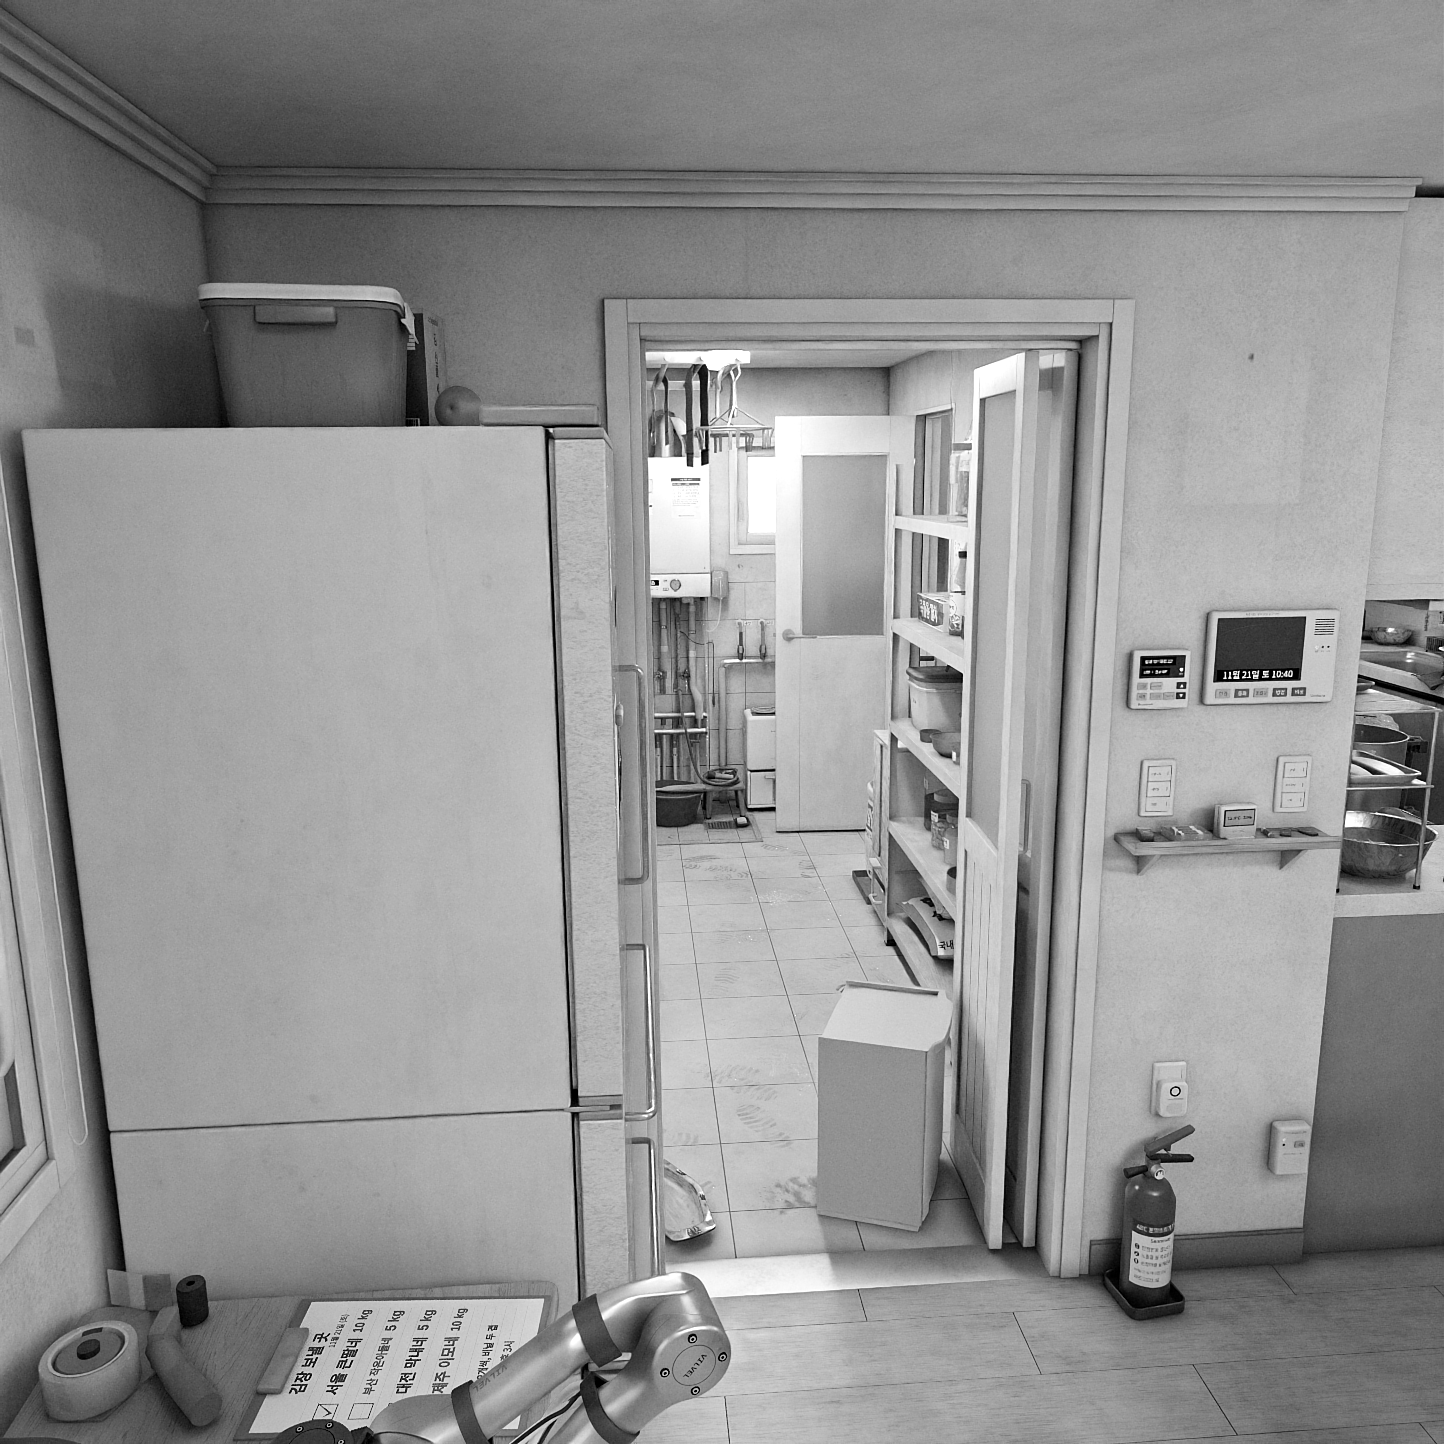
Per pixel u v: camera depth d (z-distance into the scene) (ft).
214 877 4.937
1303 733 8.029
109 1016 5.022
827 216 7.122
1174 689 7.820
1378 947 8.480
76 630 4.694
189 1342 4.756
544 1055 5.213
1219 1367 7.830
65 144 5.182
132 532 4.636
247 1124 5.174
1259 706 7.965
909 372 18.722
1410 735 17.078
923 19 4.594
